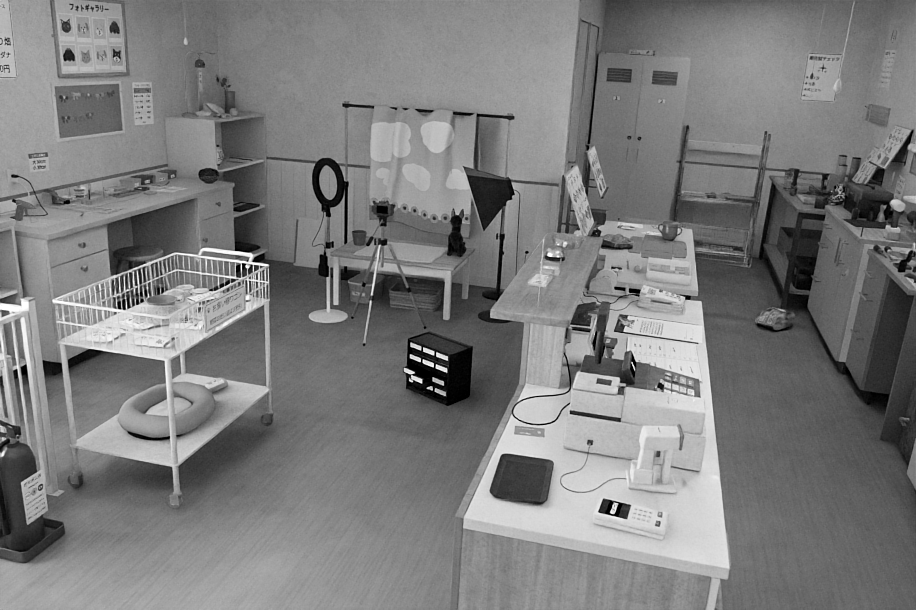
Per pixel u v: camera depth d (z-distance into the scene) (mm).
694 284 3620
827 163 7237
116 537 2888
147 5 5291
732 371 4771
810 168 7286
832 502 3390
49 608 2517
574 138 6236
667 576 1707
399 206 5945
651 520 1769
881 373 4335
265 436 3681
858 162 6598
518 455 2051
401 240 5902
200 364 4441
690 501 1910
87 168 4938
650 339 2976
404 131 5759
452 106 5846
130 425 3148
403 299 5531
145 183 5340
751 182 7450
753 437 3942
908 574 2931
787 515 3273
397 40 5805
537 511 1833
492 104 5767
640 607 1747
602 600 1766
